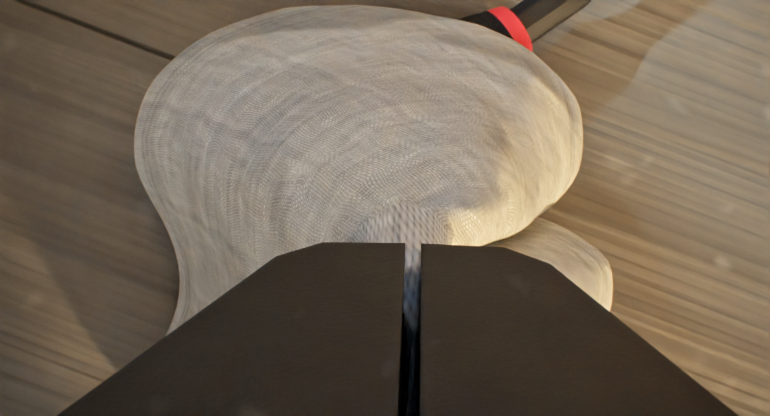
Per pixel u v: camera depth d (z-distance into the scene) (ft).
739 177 0.896
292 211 0.518
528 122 0.674
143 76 0.886
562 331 0.334
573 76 0.900
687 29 0.908
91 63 0.886
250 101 0.639
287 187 0.534
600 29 0.905
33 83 0.882
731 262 0.887
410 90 0.614
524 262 0.390
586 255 0.719
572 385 0.299
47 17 0.889
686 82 0.903
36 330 0.860
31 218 0.870
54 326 0.861
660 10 0.909
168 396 0.290
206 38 0.775
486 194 0.505
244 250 0.585
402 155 0.521
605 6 0.908
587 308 0.352
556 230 0.770
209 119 0.658
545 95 0.749
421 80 0.636
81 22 0.890
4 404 0.853
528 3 0.858
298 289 0.362
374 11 0.788
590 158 0.893
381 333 0.329
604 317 0.345
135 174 0.877
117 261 0.869
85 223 0.871
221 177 0.615
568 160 0.763
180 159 0.680
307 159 0.541
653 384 0.302
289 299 0.354
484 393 0.293
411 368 0.373
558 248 0.681
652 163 0.894
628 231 0.887
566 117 0.778
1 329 0.859
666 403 0.291
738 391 0.876
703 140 0.898
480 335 0.329
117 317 0.864
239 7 0.896
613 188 0.891
